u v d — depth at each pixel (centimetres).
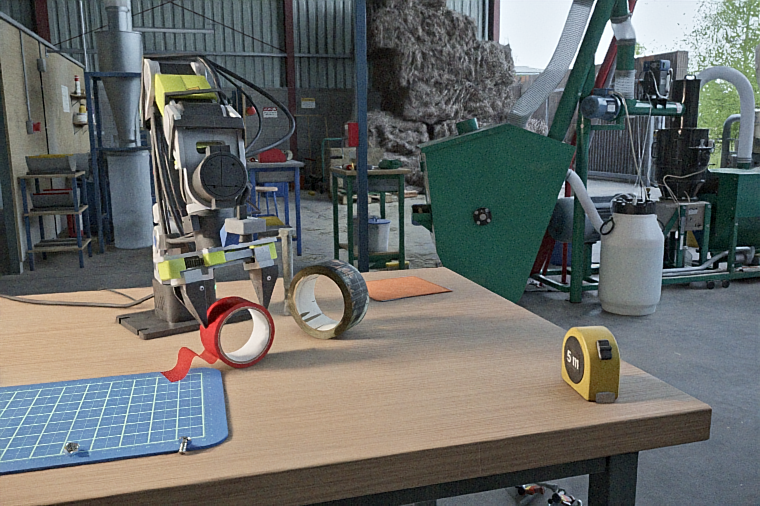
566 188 486.0
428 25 1229.4
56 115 736.9
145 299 110.8
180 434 64.7
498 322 102.3
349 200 515.4
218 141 82.2
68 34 1332.7
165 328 97.6
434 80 1223.5
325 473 59.7
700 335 372.5
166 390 75.8
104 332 99.1
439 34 1231.9
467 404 71.9
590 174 1509.8
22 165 573.1
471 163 396.7
